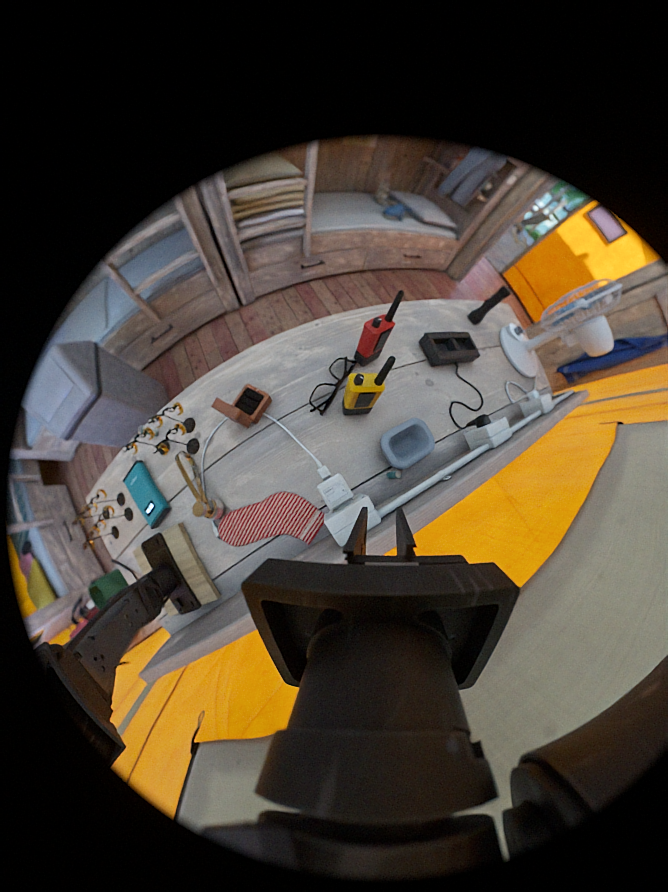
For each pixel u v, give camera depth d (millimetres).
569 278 757
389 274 1036
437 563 81
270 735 112
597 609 96
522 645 118
